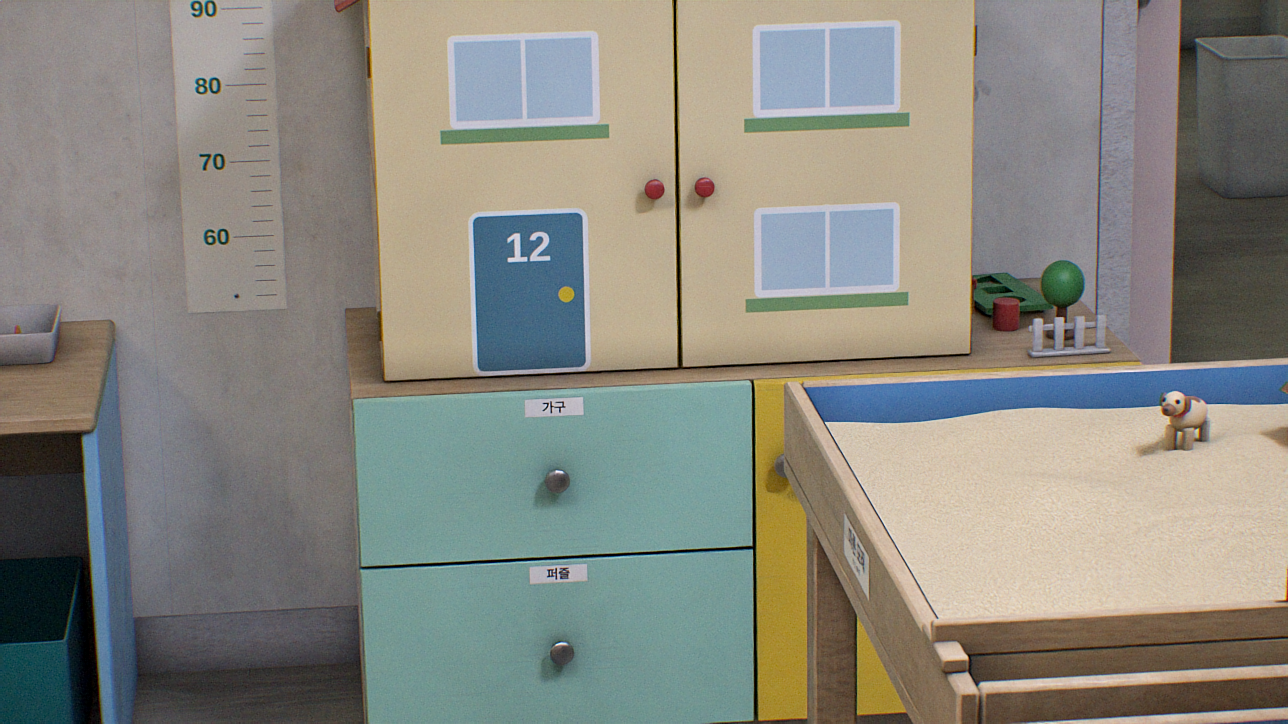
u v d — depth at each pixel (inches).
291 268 160.18
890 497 100.52
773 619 149.24
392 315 145.90
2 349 150.61
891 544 92.06
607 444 145.93
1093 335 152.89
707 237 146.58
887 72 145.39
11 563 159.25
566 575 147.45
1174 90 168.33
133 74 156.59
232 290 160.06
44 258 158.61
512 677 148.55
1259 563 94.42
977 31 160.82
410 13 142.17
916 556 94.91
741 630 149.21
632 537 147.32
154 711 159.82
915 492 100.80
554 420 145.33
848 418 109.07
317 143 158.57
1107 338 152.31
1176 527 96.81
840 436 107.72
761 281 147.45
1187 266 246.69
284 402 162.06
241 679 163.94
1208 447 105.09
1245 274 243.88
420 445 144.93
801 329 148.31
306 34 157.01
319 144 158.60
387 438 144.66
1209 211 265.13
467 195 144.75
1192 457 104.13
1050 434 107.08
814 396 108.71
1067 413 109.29
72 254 158.71
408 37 142.45
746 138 145.50
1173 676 81.50
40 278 158.87
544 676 148.72
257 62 157.04
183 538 163.44
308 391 162.04
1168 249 170.74
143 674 164.85
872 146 146.28
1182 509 98.61
